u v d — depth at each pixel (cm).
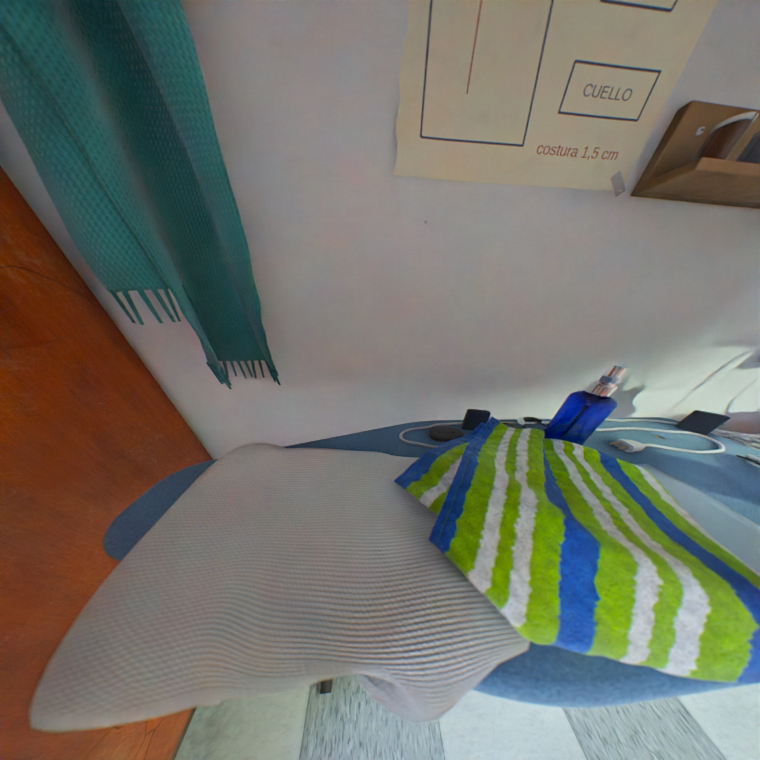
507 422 39.3
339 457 26.1
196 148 18.4
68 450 24.9
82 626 12.1
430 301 32.6
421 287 31.3
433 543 16.5
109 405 28.8
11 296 20.8
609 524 17.7
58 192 17.0
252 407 42.4
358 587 15.1
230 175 23.0
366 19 18.1
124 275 20.1
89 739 26.9
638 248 30.4
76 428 25.5
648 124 23.0
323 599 14.4
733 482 27.5
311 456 26.0
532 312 34.9
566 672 12.5
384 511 20.5
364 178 24.0
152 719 34.8
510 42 19.3
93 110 15.9
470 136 22.6
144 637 11.8
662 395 49.5
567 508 19.3
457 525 17.0
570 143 23.5
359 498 21.1
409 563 16.7
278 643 12.3
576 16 18.7
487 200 25.9
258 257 27.6
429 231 27.4
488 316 34.8
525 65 20.1
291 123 21.2
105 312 28.3
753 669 11.3
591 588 13.7
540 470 23.3
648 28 19.4
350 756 41.8
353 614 13.7
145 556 15.4
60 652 11.4
